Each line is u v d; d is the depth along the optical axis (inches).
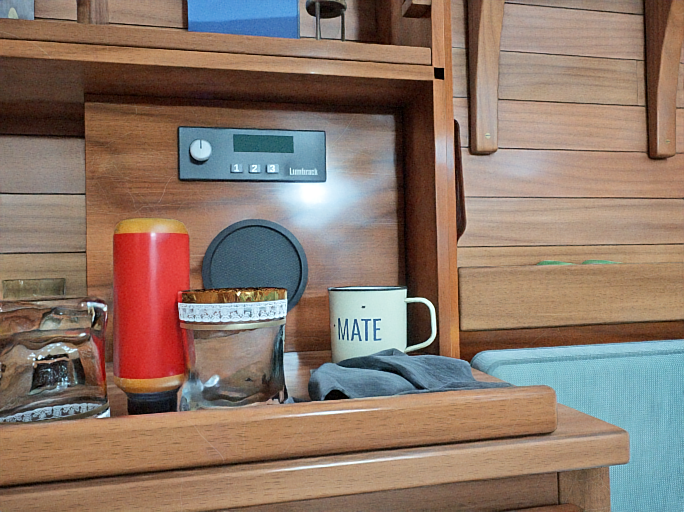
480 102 35.39
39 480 11.35
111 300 26.34
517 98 37.17
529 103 37.36
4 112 29.30
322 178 28.37
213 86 25.77
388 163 29.50
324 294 28.58
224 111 27.69
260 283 27.83
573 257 37.79
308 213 28.50
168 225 15.46
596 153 38.38
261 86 25.91
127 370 15.10
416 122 27.85
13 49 21.81
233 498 12.05
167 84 25.37
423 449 13.13
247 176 27.55
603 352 26.63
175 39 23.16
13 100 27.29
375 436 12.86
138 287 15.07
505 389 13.83
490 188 36.57
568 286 28.31
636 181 39.02
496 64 35.39
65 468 11.41
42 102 27.70
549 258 37.39
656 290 29.44
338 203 28.85
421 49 25.53
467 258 36.09
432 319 22.62
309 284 28.42
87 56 22.39
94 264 26.21
